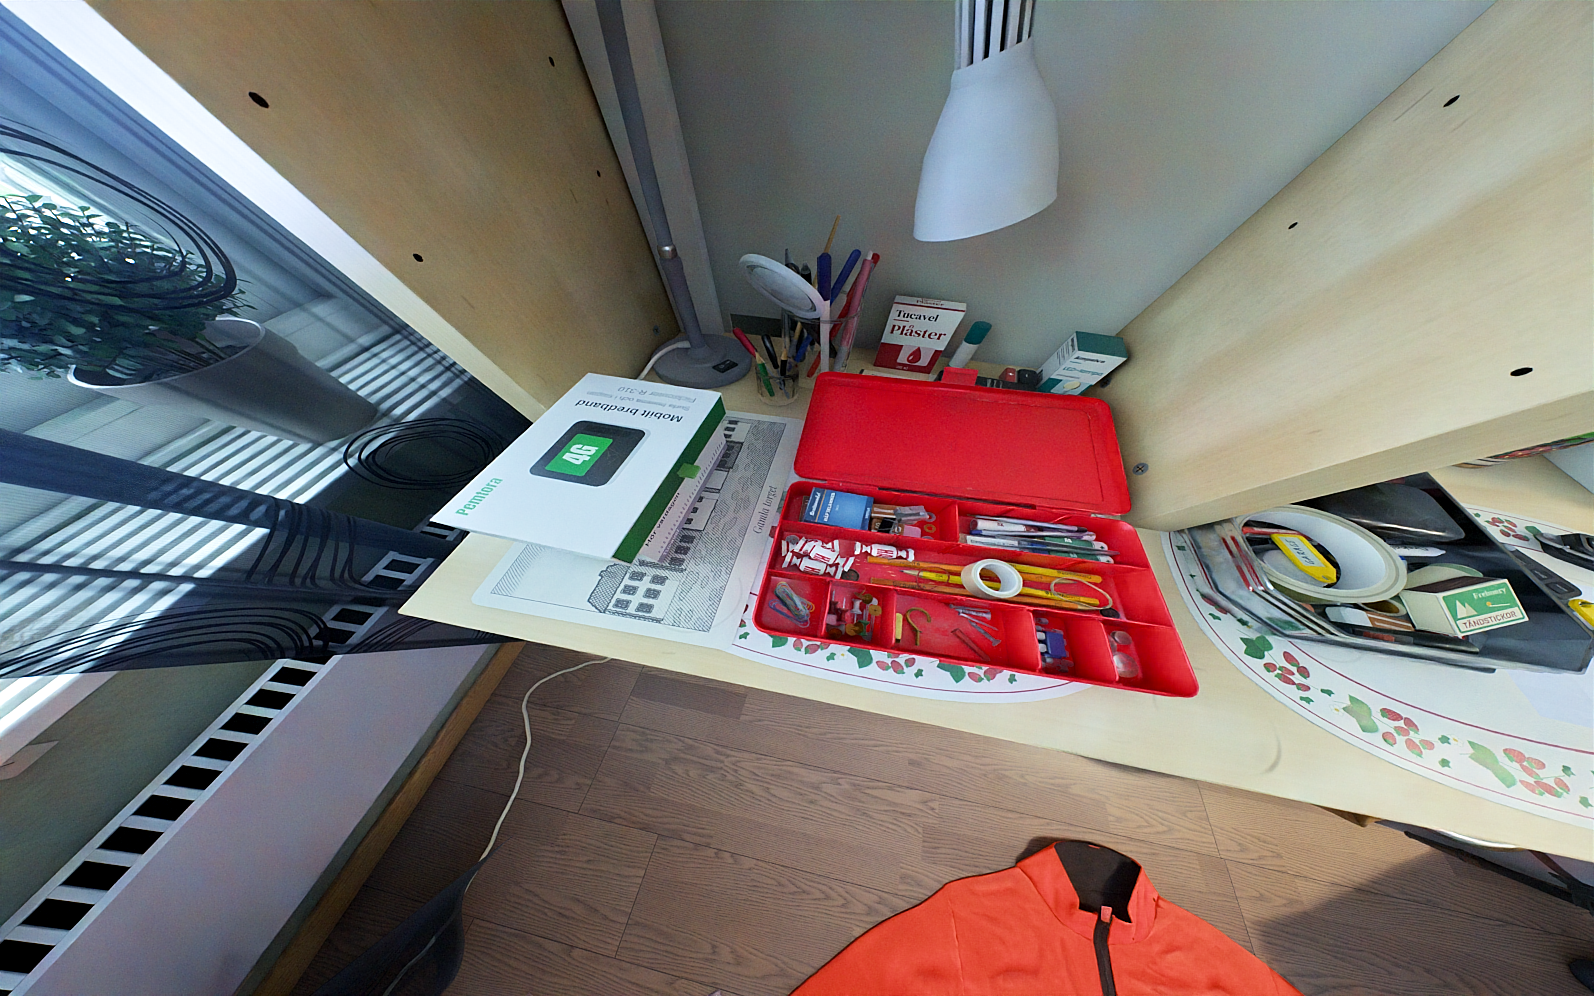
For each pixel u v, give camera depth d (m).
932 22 0.211
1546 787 0.204
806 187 0.302
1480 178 0.165
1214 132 0.232
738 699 0.819
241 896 0.412
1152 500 0.285
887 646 0.217
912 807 0.713
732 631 0.247
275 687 0.420
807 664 0.237
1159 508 0.277
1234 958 0.601
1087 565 0.257
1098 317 0.363
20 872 0.328
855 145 0.270
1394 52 0.193
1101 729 0.219
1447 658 0.223
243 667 0.431
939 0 0.203
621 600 0.258
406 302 0.198
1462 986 0.591
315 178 0.148
